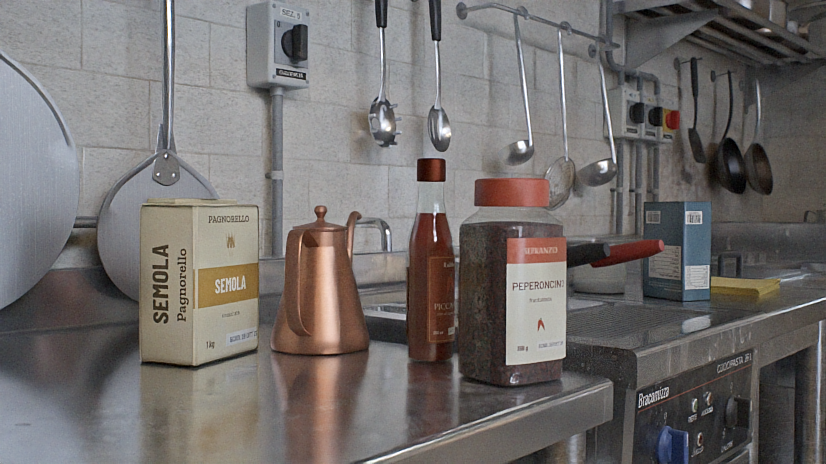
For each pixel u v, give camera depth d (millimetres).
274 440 544
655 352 816
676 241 1208
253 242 873
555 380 738
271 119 1313
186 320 786
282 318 877
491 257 710
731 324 984
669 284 1222
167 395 672
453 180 1677
